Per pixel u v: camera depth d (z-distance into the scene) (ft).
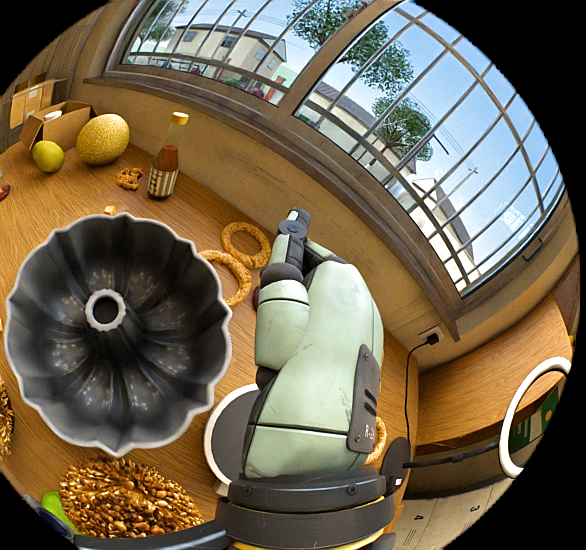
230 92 1.216
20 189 0.558
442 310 1.364
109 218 0.616
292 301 0.255
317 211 1.410
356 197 1.276
